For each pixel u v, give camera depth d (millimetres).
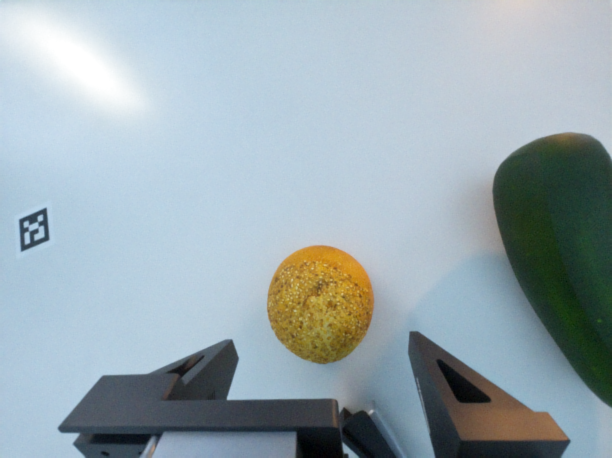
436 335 153
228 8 232
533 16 175
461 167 167
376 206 174
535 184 114
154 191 212
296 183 188
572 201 107
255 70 214
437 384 91
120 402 75
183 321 186
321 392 160
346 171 182
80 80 254
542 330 143
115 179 223
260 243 185
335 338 133
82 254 215
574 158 106
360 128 186
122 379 83
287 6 219
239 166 200
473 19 184
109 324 198
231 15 230
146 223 208
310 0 215
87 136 238
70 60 262
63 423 71
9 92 272
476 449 76
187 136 216
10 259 230
